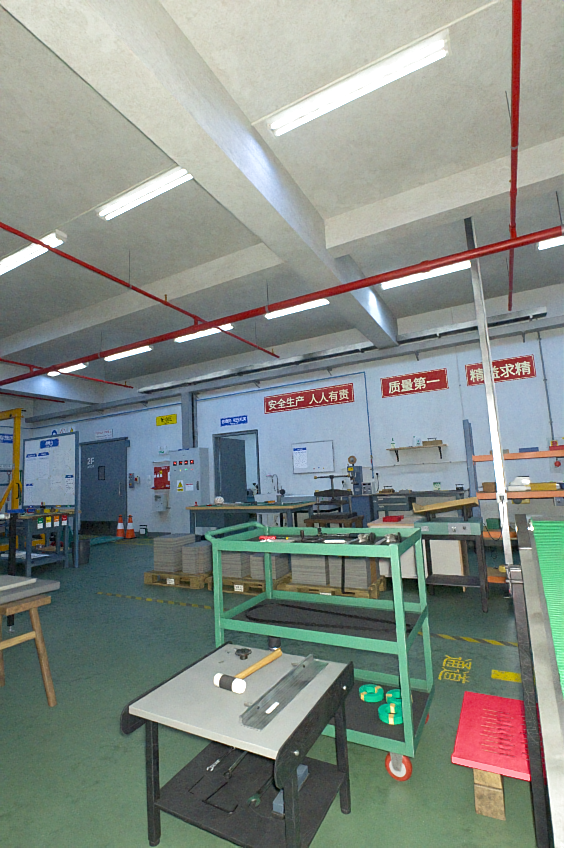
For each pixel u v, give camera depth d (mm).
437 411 6505
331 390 7391
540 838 993
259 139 3041
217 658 1614
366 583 3657
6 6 1701
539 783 1006
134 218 3958
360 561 3701
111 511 9712
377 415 6959
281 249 3727
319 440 7422
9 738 1882
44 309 5851
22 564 6402
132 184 3502
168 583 4629
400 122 3008
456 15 2287
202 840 1294
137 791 1521
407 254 4883
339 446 7231
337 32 2357
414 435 6641
